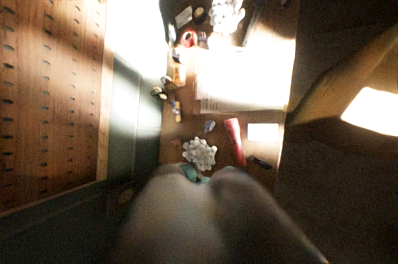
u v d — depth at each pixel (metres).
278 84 0.255
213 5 0.250
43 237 0.155
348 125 0.262
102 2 0.176
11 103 0.121
